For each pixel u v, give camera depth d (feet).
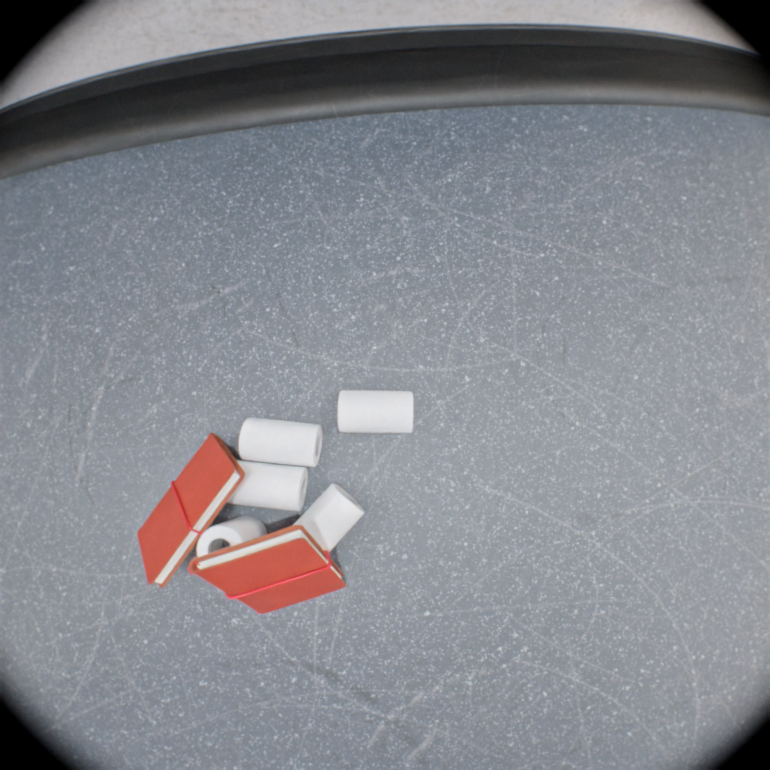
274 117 1.732
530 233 1.657
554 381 1.563
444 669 1.403
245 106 1.700
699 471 1.511
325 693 1.388
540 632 1.423
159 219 1.665
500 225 1.662
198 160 1.709
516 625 1.427
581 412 1.545
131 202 1.679
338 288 1.618
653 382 1.564
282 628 1.423
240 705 1.378
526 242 1.651
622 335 1.593
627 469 1.513
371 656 1.410
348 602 1.439
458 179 1.694
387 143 1.721
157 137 1.724
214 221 1.663
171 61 1.413
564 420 1.541
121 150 1.722
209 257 1.638
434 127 1.735
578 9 1.382
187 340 1.584
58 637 1.404
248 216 1.666
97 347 1.580
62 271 1.631
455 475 1.508
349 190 1.684
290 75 1.591
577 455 1.521
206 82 1.559
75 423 1.532
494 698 1.386
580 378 1.566
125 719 1.360
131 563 1.453
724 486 1.502
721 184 1.708
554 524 1.482
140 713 1.366
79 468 1.506
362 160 1.707
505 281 1.625
